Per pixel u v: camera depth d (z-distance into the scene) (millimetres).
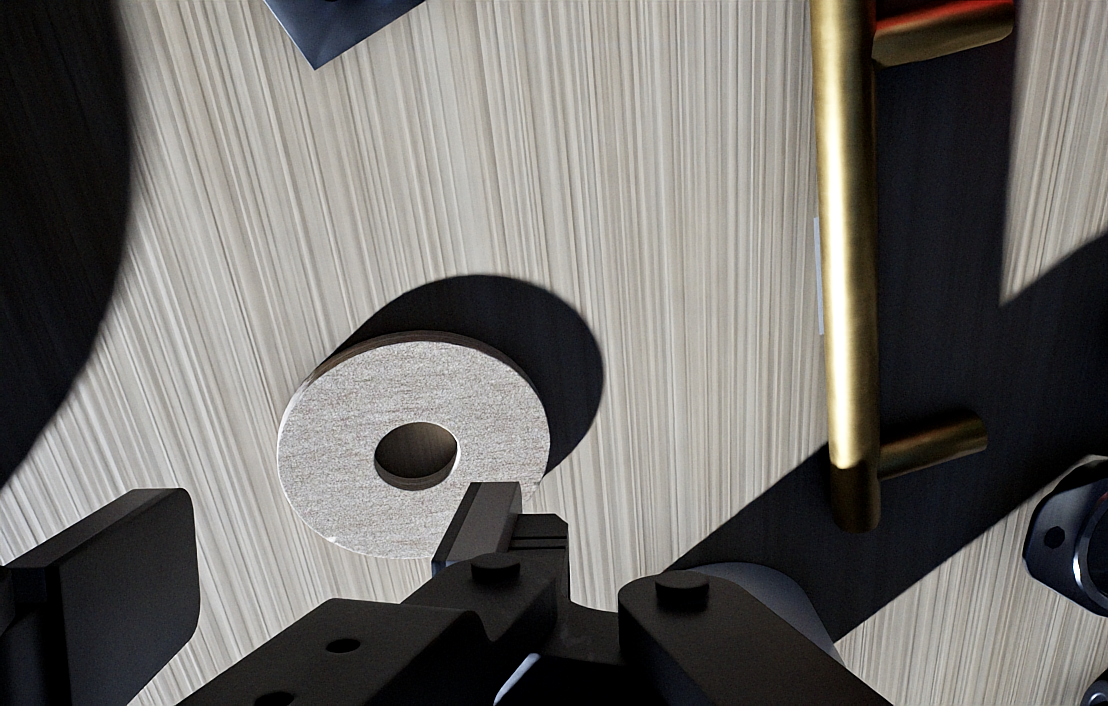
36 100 170
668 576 101
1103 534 251
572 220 200
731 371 226
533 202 197
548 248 202
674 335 219
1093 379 249
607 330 215
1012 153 212
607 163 195
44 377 195
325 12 168
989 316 233
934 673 296
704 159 199
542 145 191
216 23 169
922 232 217
